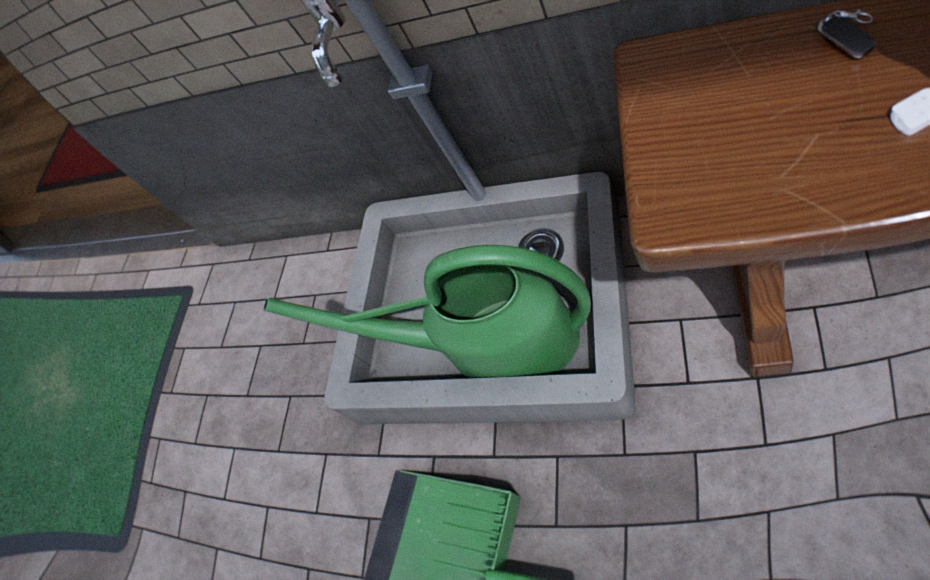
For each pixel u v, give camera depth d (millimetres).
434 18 839
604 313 911
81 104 1046
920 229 530
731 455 821
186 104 1016
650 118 690
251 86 969
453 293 976
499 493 884
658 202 621
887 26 655
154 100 1023
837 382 825
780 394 848
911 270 876
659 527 793
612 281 938
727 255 582
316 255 1304
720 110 665
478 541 858
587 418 906
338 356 1019
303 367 1145
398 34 867
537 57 875
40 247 1672
